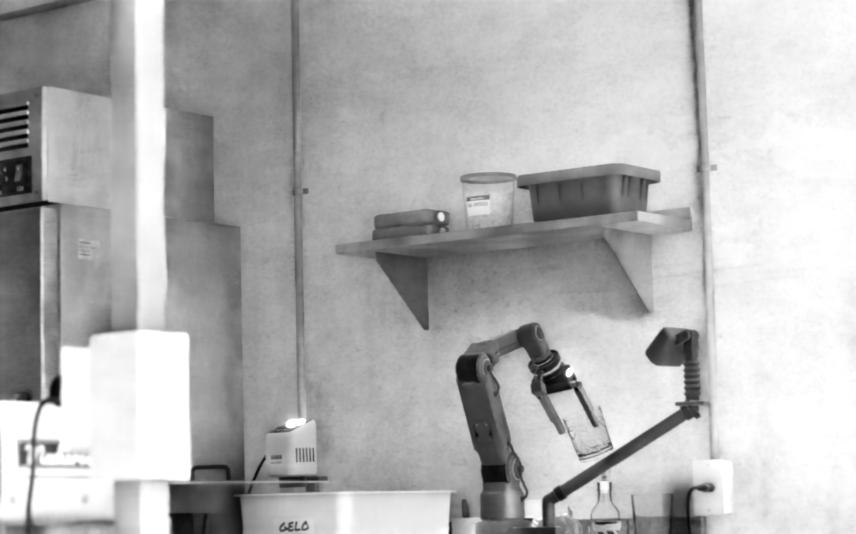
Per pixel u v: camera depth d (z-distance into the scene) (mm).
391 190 5395
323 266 5504
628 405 4955
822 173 4707
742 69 4841
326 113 5534
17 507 2619
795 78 4762
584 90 5084
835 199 4685
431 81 5347
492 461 4494
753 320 4782
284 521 4740
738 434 4784
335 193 5498
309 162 5555
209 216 5522
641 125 4987
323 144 5532
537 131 5154
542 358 4599
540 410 5093
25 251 5089
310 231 5537
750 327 4785
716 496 4754
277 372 5568
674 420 4391
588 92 5077
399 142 5391
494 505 4485
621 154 5013
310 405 5497
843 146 4682
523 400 5123
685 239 4898
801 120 4746
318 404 5482
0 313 5124
